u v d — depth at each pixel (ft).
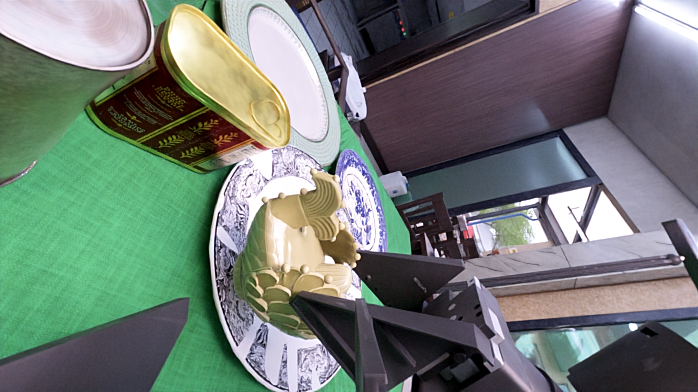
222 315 0.647
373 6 17.599
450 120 11.208
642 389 0.462
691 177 7.639
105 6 0.291
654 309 6.048
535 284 6.851
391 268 0.763
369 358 0.202
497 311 0.614
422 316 0.459
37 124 0.318
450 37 9.371
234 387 0.711
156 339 0.337
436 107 10.803
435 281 0.729
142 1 0.328
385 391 0.220
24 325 0.417
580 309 6.590
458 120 11.190
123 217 0.574
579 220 17.919
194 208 0.731
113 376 0.276
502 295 7.448
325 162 1.382
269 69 1.203
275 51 1.292
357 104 6.920
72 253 0.487
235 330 0.673
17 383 0.195
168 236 0.650
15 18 0.223
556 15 8.323
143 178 0.630
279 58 1.312
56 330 0.447
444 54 9.315
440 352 0.455
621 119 9.919
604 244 6.704
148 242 0.606
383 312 0.467
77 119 0.542
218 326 0.711
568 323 6.524
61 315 0.456
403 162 13.028
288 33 1.428
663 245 6.207
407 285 0.754
